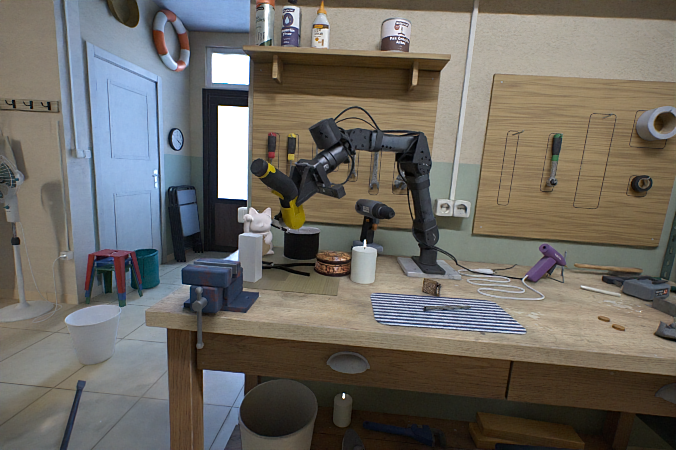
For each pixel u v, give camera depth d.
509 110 1.175
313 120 1.226
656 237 1.217
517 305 0.857
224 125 3.958
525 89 1.159
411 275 1.038
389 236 1.296
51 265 2.472
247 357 0.751
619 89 1.140
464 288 0.963
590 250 1.254
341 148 0.840
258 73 1.210
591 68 1.146
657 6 1.100
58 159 2.325
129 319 2.332
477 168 1.229
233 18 3.384
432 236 1.074
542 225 1.237
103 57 2.570
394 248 1.303
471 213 1.259
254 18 1.190
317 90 1.206
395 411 1.427
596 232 1.228
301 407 1.153
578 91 1.149
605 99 1.148
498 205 1.235
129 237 3.043
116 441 1.329
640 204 1.201
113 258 2.608
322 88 1.204
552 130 1.177
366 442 1.231
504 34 1.145
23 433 1.338
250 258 0.888
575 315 0.816
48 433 1.346
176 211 3.619
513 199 1.227
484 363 0.716
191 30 3.766
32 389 1.588
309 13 1.175
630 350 0.657
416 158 0.954
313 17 1.177
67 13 2.236
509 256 1.278
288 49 1.078
